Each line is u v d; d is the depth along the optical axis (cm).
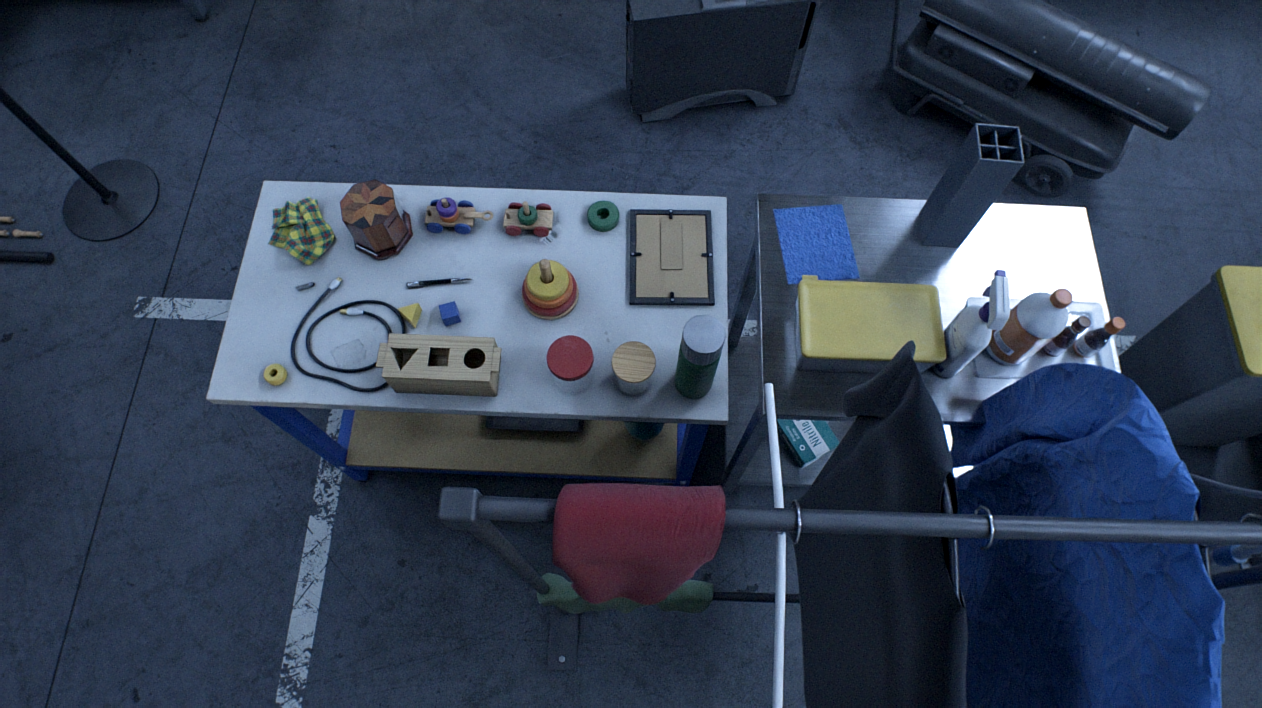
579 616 218.7
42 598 218.0
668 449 215.2
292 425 179.0
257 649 214.0
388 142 280.6
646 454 214.6
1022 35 246.8
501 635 216.5
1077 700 108.2
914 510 95.0
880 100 290.8
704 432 171.0
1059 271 161.0
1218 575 117.2
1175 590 90.1
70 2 306.5
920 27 270.3
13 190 271.4
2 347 247.9
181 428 238.3
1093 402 111.1
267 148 279.2
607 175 276.1
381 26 302.1
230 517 228.0
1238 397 192.1
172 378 244.6
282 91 289.3
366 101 287.8
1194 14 311.3
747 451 184.8
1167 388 203.6
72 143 279.4
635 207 171.5
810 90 292.1
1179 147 284.8
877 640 106.1
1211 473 236.6
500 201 171.7
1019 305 140.7
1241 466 237.5
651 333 159.8
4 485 230.5
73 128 282.1
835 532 80.1
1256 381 180.2
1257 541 79.6
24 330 250.4
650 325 160.5
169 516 227.8
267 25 302.0
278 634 215.6
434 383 148.0
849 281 147.8
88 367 245.7
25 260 258.6
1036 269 161.1
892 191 275.1
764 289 158.5
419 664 213.2
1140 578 95.3
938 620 88.0
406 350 155.6
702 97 280.1
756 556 225.7
